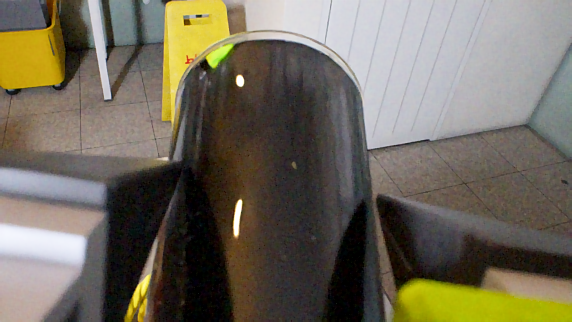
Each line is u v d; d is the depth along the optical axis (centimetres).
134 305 36.5
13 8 176.8
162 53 245.5
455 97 189.8
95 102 204.6
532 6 170.1
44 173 5.8
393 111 182.2
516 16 170.6
